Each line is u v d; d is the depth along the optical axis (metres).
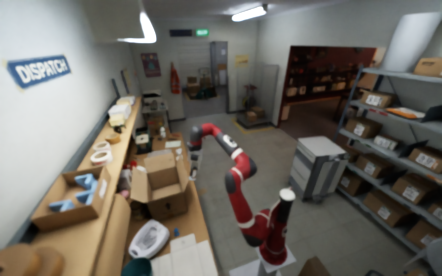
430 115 1.643
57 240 0.654
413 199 1.848
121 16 0.367
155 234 1.198
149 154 2.234
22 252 0.526
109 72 2.188
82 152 1.114
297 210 2.468
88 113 1.430
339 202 2.568
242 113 5.735
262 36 4.603
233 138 4.306
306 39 3.264
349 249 2.000
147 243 1.154
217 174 3.172
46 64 1.016
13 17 0.839
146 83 4.569
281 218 1.045
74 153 1.136
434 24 1.569
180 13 3.565
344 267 1.846
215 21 4.344
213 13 3.699
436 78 1.504
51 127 0.965
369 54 6.273
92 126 1.459
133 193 1.249
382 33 2.153
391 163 2.169
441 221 1.675
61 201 0.734
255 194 2.741
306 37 3.256
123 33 0.383
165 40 4.228
